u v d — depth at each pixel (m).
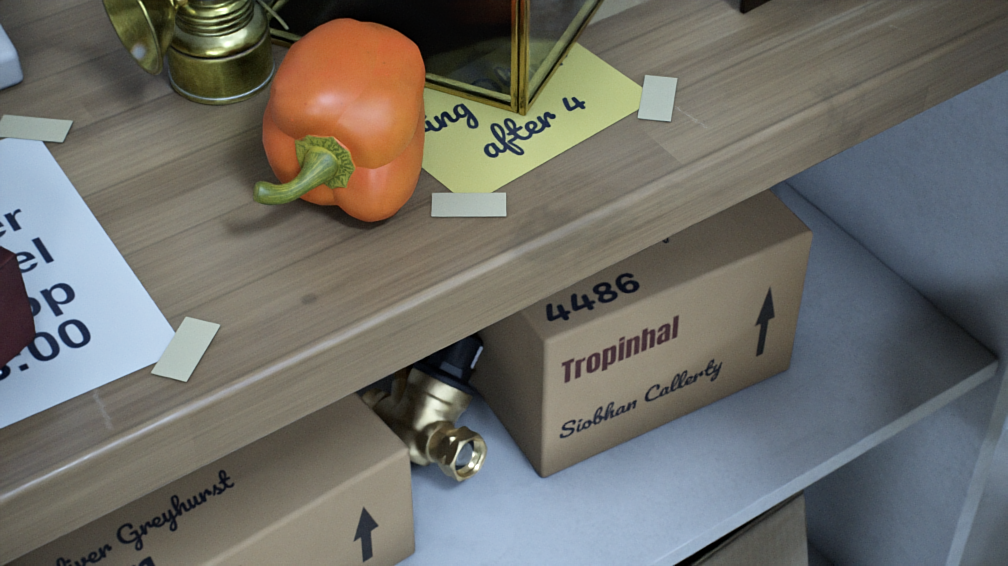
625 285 1.121
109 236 0.775
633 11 0.898
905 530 1.468
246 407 0.722
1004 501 1.798
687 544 1.148
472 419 1.221
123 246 0.771
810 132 0.848
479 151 0.817
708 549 1.600
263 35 0.833
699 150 0.820
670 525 1.156
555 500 1.171
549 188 0.800
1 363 0.715
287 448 1.061
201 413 0.708
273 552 1.030
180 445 0.712
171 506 1.029
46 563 0.999
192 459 0.722
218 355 0.724
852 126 0.868
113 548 1.007
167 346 0.726
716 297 1.146
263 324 0.737
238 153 0.816
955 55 0.884
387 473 1.060
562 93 0.849
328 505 1.039
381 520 1.085
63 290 0.750
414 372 1.173
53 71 0.859
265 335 0.732
